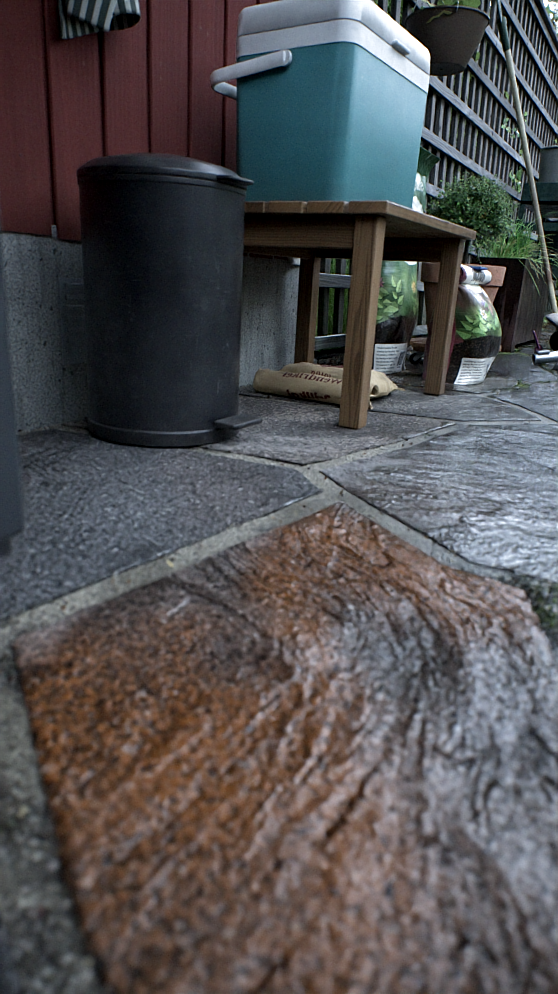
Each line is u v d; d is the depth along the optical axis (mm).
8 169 1083
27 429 1231
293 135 1290
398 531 810
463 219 2240
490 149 3682
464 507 902
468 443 1273
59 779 383
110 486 903
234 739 425
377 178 1388
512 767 414
